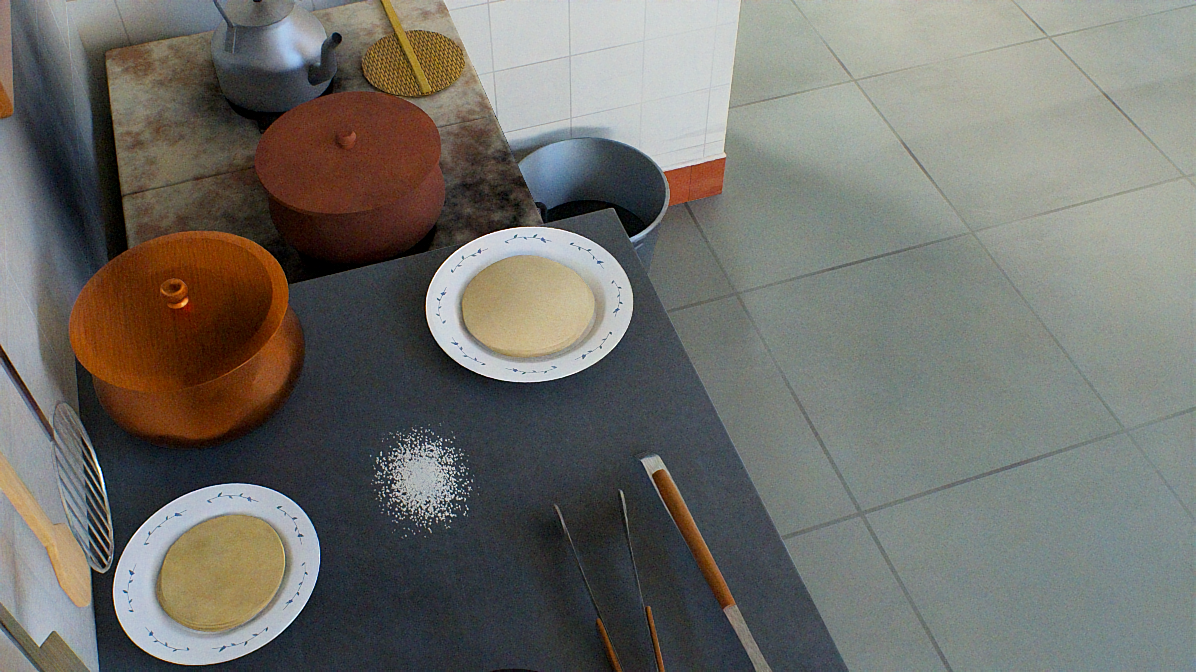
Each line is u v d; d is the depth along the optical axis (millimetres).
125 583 1027
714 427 1158
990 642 1933
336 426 1156
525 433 1152
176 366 1037
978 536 2062
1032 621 1958
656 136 2442
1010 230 2554
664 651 1006
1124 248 2520
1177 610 1971
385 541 1074
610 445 1143
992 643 1932
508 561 1061
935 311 2401
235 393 1076
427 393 1183
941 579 2008
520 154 2353
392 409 1170
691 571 1055
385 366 1205
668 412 1169
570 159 2328
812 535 2062
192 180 1652
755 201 2609
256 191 1635
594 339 1211
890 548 2046
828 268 2478
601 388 1188
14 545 855
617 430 1155
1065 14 3073
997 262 2492
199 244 1135
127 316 1071
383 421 1161
